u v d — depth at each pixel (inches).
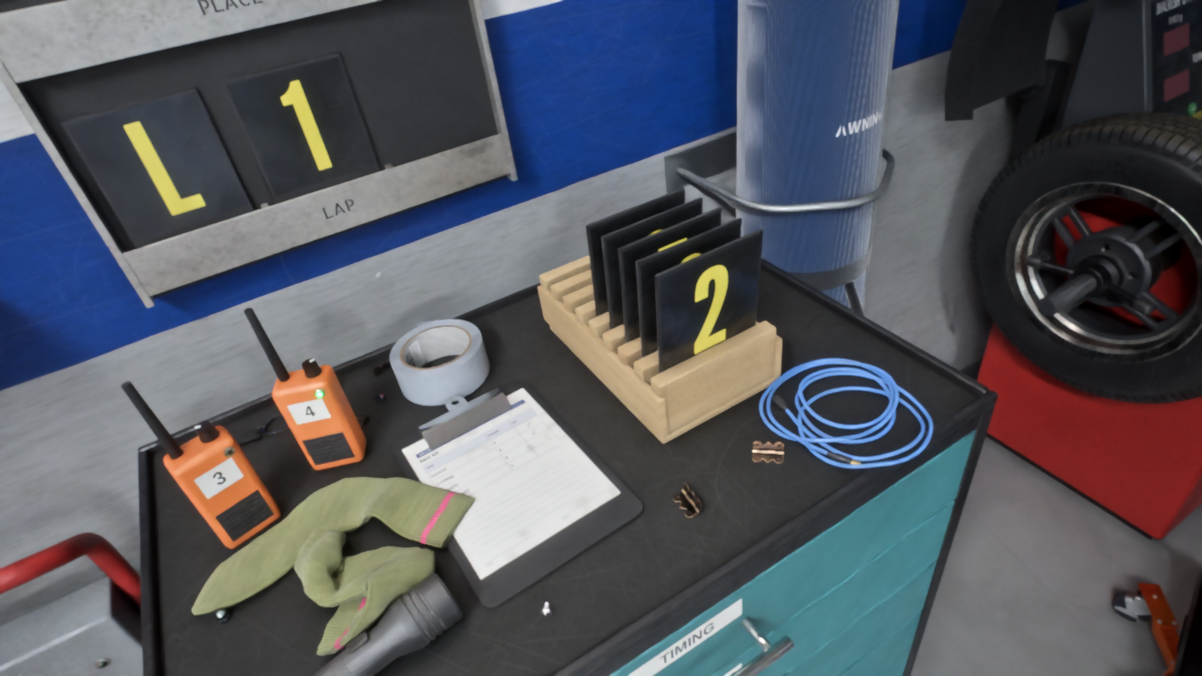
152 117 26.72
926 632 59.15
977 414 26.94
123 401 32.17
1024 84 51.00
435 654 21.47
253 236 30.31
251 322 24.59
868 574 29.03
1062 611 59.19
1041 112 55.12
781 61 33.84
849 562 27.25
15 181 26.19
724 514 24.49
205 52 26.78
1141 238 48.15
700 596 21.95
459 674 20.86
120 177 27.05
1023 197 52.99
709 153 43.58
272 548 25.14
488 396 30.27
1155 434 58.31
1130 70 49.90
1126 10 48.62
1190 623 48.18
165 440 22.95
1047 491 69.18
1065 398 64.47
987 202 56.13
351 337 36.80
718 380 27.68
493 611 22.45
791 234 39.11
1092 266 49.65
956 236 64.65
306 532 25.56
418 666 21.22
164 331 31.66
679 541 23.80
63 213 27.48
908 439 26.29
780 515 24.18
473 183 34.65
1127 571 61.39
